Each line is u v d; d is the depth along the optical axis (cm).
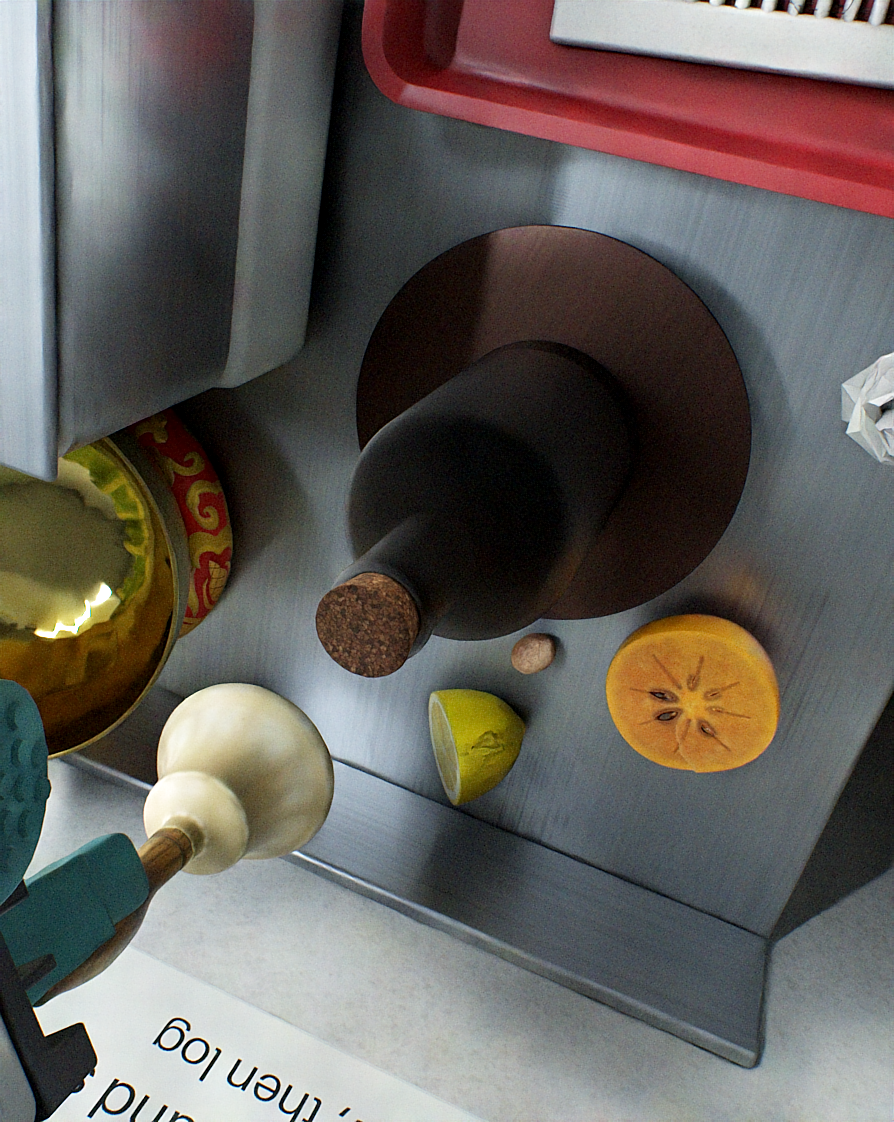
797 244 39.5
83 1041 19.9
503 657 52.6
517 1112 43.8
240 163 37.2
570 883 54.6
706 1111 45.4
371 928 51.0
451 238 44.5
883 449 38.7
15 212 29.0
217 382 42.7
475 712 50.6
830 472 42.6
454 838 56.0
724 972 51.1
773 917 53.1
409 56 39.9
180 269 35.8
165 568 55.2
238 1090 41.9
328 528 53.4
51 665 56.7
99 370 33.3
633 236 41.6
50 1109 18.2
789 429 42.5
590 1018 48.6
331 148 44.8
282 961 48.4
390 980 48.5
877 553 43.2
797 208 38.9
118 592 57.3
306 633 56.9
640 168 40.4
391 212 45.0
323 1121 41.4
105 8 28.1
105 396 34.0
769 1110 46.0
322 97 41.3
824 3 35.1
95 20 27.9
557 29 38.5
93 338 32.4
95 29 28.0
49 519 57.0
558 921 52.1
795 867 51.3
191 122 33.6
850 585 44.2
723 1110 45.6
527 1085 45.0
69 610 57.8
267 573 56.2
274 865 53.5
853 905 58.6
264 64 36.7
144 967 46.2
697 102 38.4
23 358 31.2
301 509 53.5
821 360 40.9
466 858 54.8
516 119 37.6
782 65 36.2
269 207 40.2
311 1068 43.4
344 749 59.5
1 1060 17.5
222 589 55.8
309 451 51.8
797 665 46.7
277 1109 41.5
